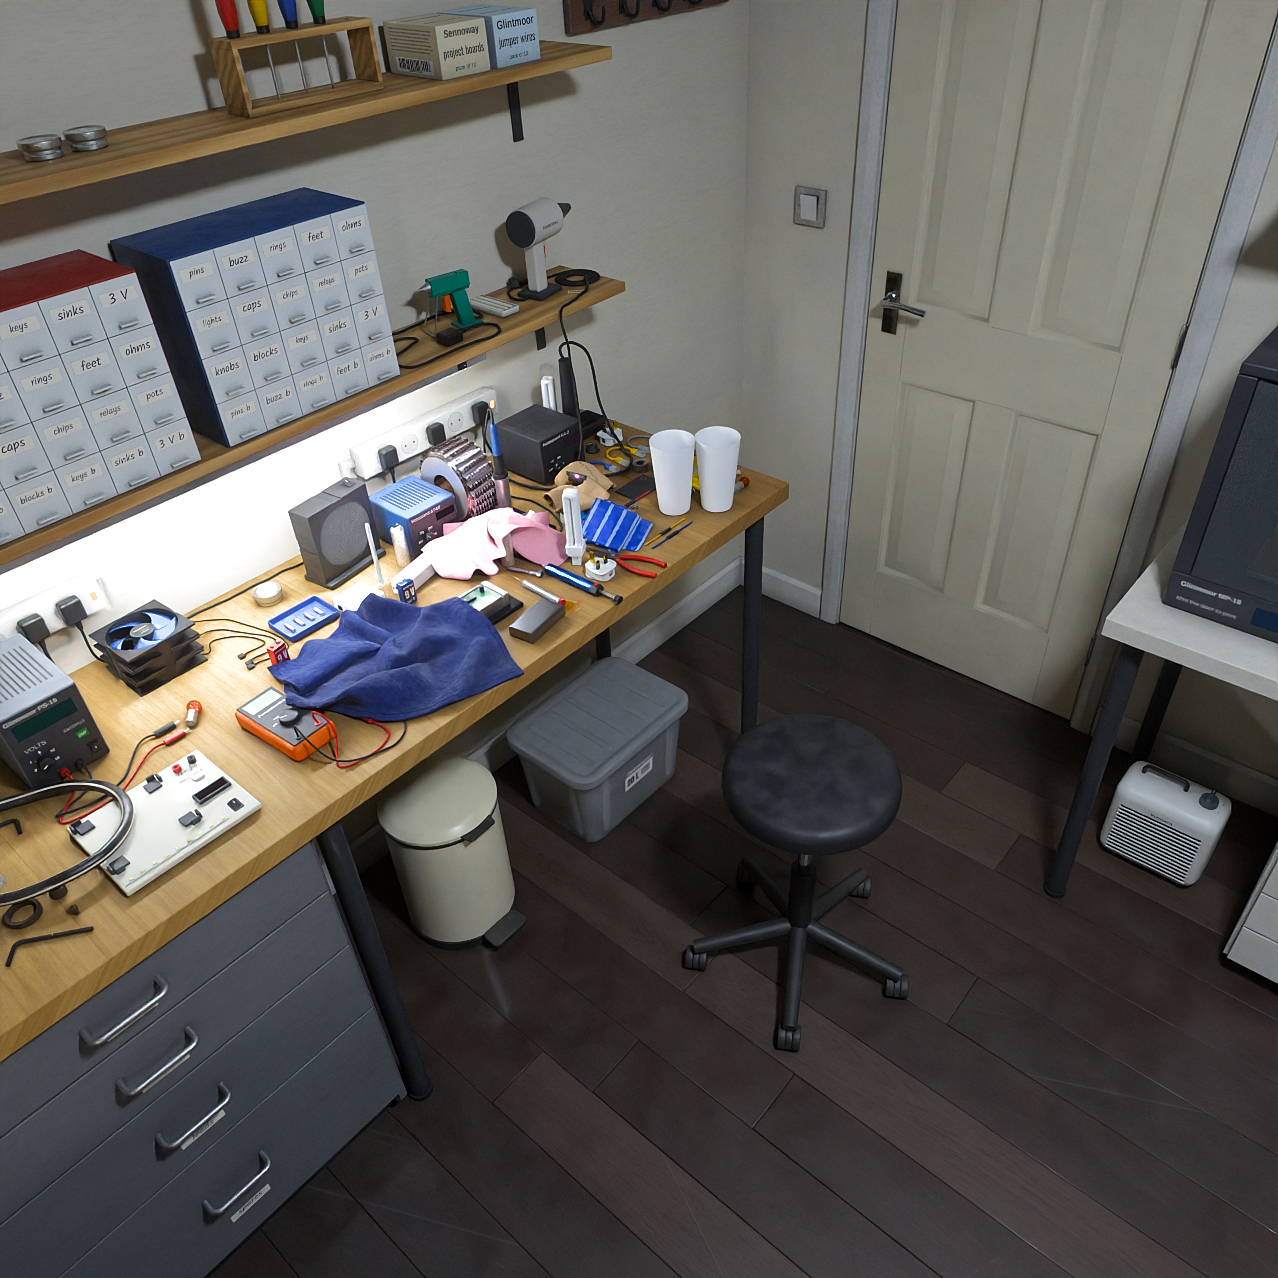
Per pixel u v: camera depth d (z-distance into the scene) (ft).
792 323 8.754
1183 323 6.707
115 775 4.908
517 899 7.695
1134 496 7.515
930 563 9.081
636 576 6.037
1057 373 7.438
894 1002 6.879
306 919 4.932
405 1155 6.218
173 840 4.510
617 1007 6.943
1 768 4.982
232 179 5.207
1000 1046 6.598
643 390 8.393
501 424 6.947
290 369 5.215
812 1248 5.708
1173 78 6.094
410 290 6.286
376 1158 6.212
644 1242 5.772
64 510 4.621
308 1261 5.773
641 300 7.947
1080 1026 6.682
